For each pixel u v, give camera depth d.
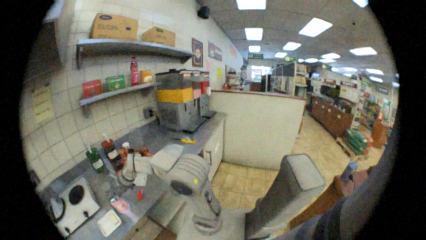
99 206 0.210
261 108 1.299
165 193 0.448
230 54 4.206
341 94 1.850
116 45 0.465
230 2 1.457
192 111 1.200
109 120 0.637
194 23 1.532
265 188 1.190
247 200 1.065
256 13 1.752
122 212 0.256
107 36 0.356
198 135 0.991
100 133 0.557
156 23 0.867
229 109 1.470
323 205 0.297
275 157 1.419
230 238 0.242
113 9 0.376
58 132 0.207
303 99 1.032
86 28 0.256
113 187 0.373
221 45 3.011
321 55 3.200
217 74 2.923
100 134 0.557
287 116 1.189
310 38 2.116
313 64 5.772
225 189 1.271
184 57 1.388
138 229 0.245
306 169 0.142
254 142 1.481
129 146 0.731
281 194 0.162
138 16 0.636
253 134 1.449
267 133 1.365
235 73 3.919
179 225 0.695
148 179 0.498
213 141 1.196
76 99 0.352
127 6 0.476
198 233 0.270
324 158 1.348
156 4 0.749
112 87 0.532
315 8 0.744
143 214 0.291
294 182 0.129
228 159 1.758
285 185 0.159
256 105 1.313
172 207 0.649
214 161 1.333
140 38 0.763
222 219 0.337
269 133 1.353
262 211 0.222
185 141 0.871
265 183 1.272
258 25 2.388
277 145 1.355
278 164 1.431
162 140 0.903
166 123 1.090
